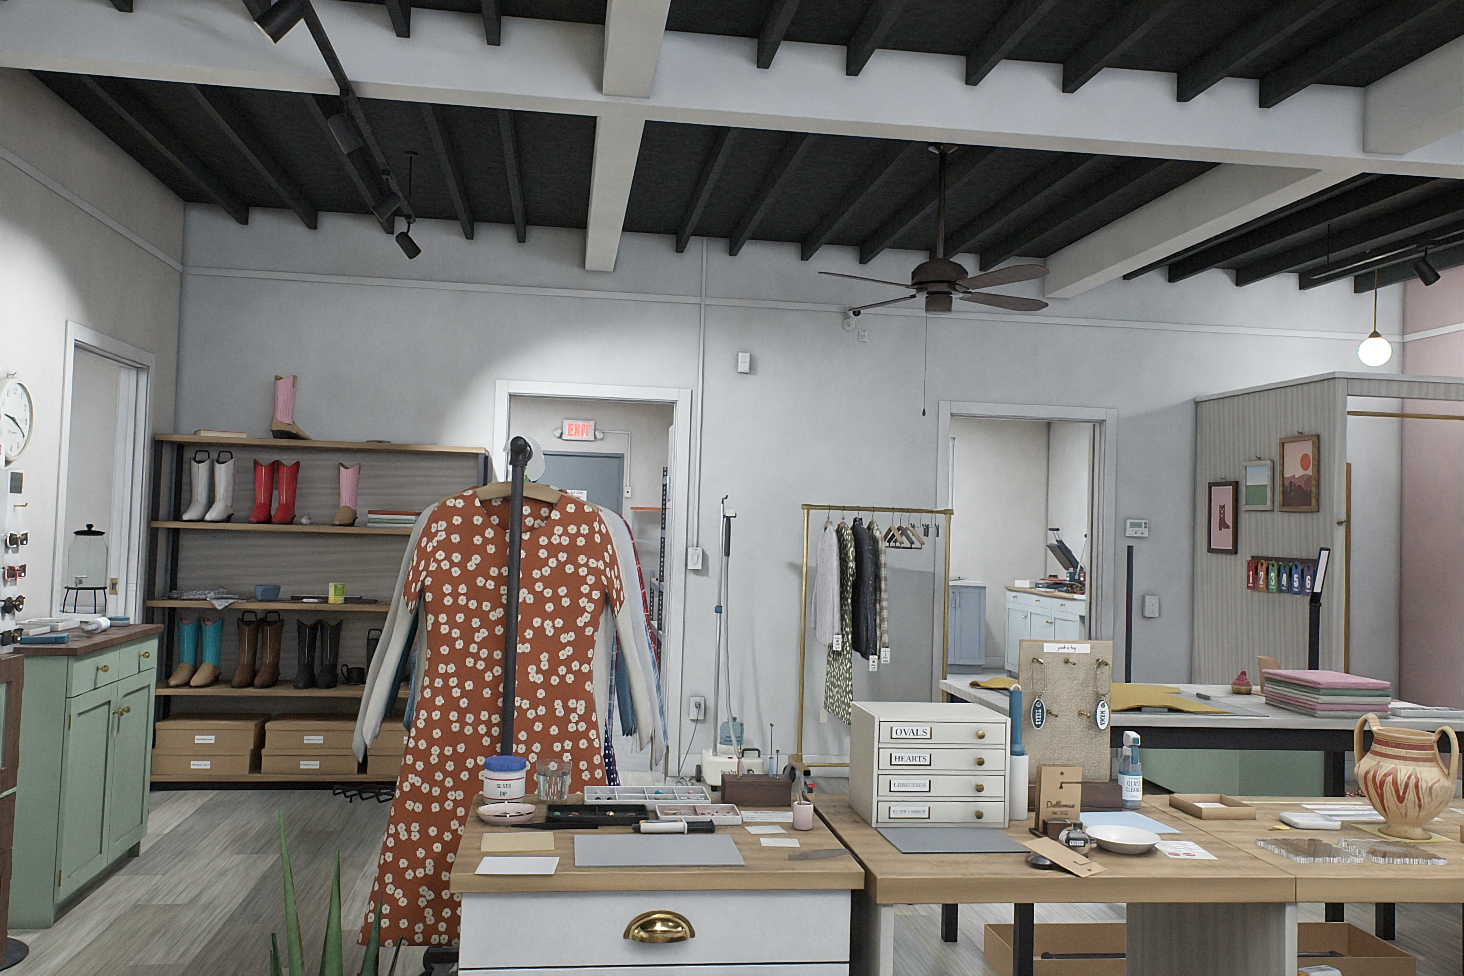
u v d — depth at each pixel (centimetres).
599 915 176.9
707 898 179.1
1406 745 212.5
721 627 679.6
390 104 481.5
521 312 670.5
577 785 258.9
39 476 481.4
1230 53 389.1
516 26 392.5
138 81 466.7
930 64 410.8
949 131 414.2
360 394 657.4
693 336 682.9
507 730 247.2
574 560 260.3
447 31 389.5
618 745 758.6
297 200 608.4
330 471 652.7
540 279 672.5
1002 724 210.2
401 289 662.2
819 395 691.5
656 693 317.2
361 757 291.1
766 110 402.7
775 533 685.5
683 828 198.5
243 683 613.5
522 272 671.3
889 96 408.5
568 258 674.9
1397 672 733.4
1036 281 711.2
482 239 668.9
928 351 701.0
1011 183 561.8
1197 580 713.0
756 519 684.3
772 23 373.6
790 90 404.0
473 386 665.6
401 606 268.6
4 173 443.5
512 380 668.6
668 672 674.9
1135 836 202.3
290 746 613.0
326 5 384.7
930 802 208.0
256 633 630.1
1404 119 410.3
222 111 474.8
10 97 446.5
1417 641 719.0
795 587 686.0
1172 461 718.8
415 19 388.2
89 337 523.0
